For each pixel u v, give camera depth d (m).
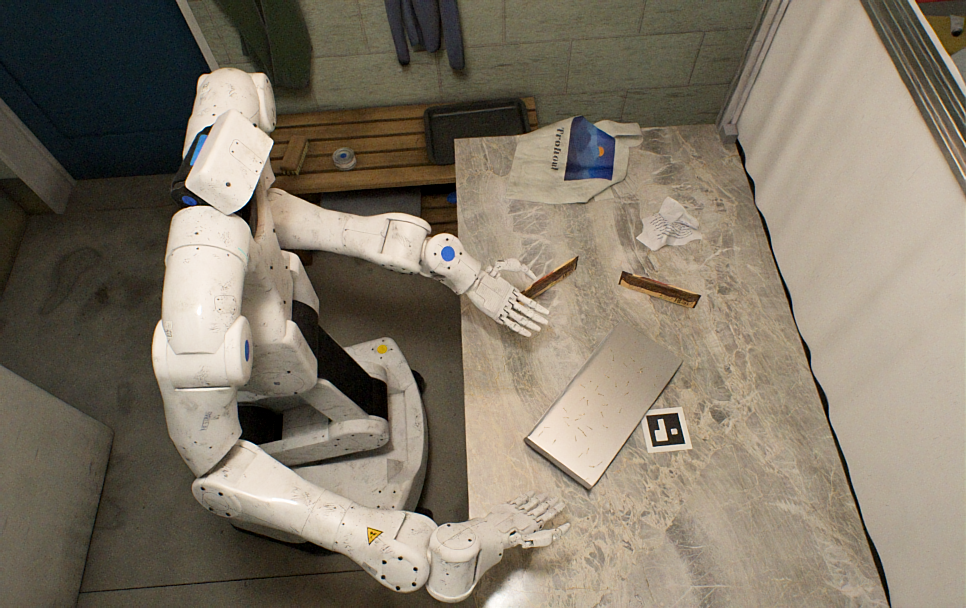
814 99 1.316
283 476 0.955
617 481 1.280
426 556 0.932
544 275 1.523
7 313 2.388
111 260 2.498
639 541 1.223
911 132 1.039
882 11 1.018
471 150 1.724
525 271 1.235
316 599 1.884
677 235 1.562
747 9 2.009
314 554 1.946
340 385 1.398
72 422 1.894
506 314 1.248
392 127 2.187
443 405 2.175
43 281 2.456
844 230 1.245
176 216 0.818
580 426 1.337
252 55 1.848
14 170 2.380
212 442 0.866
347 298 2.392
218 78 0.941
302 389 1.273
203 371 0.775
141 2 2.031
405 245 1.113
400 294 2.396
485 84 2.193
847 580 1.182
